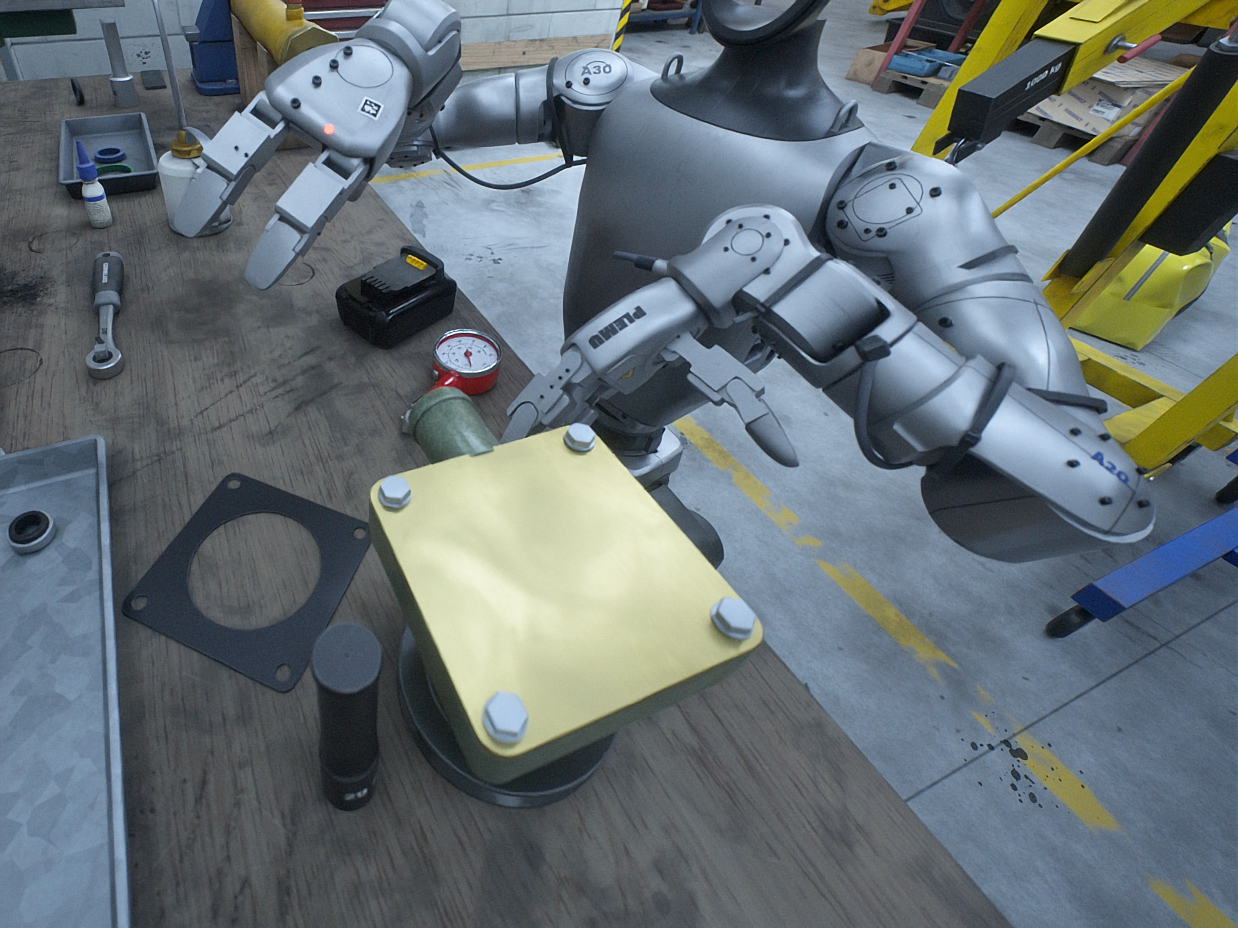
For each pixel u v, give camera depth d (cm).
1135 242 157.1
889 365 32.0
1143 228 154.1
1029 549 30.9
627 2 367.7
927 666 127.1
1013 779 111.7
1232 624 135.7
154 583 40.2
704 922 28.1
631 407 60.8
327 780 29.1
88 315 63.1
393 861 29.6
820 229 43.5
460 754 31.1
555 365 199.4
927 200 37.3
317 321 63.1
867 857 30.1
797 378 197.0
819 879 29.4
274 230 36.7
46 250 72.9
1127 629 134.3
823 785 32.4
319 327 62.3
